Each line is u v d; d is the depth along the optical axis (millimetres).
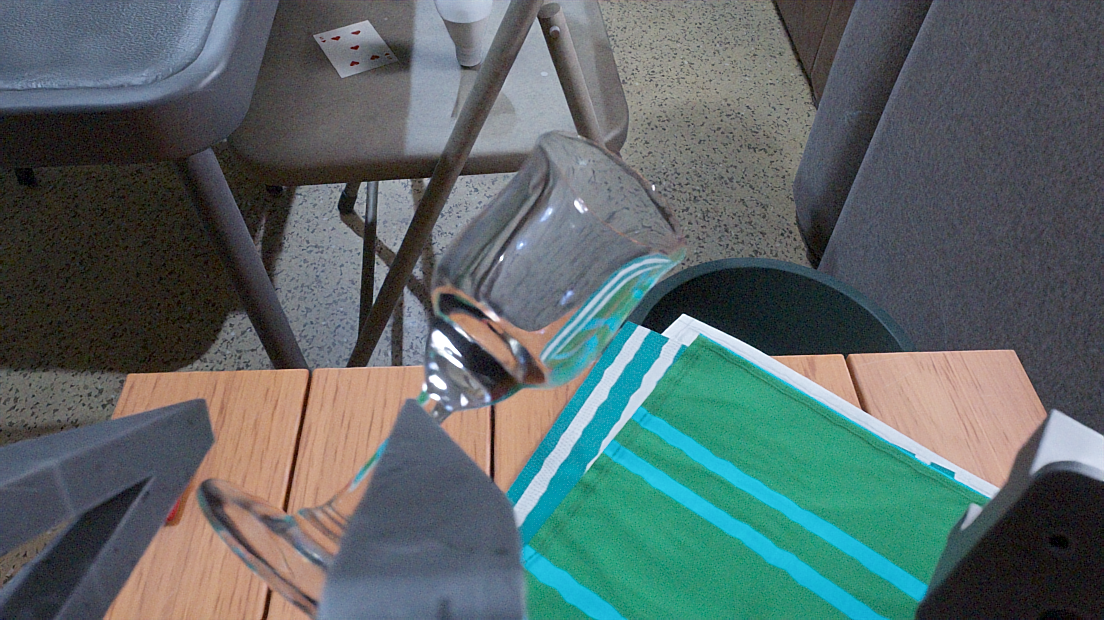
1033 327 572
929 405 358
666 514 314
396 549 77
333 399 353
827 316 768
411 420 126
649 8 1698
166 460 131
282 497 323
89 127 331
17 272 1180
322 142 696
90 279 1175
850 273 899
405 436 117
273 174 685
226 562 305
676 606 290
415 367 365
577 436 340
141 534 125
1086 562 104
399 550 77
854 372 370
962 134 659
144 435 125
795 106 1485
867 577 298
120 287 1166
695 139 1415
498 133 709
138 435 123
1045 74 555
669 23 1662
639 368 364
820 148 1015
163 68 336
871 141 839
